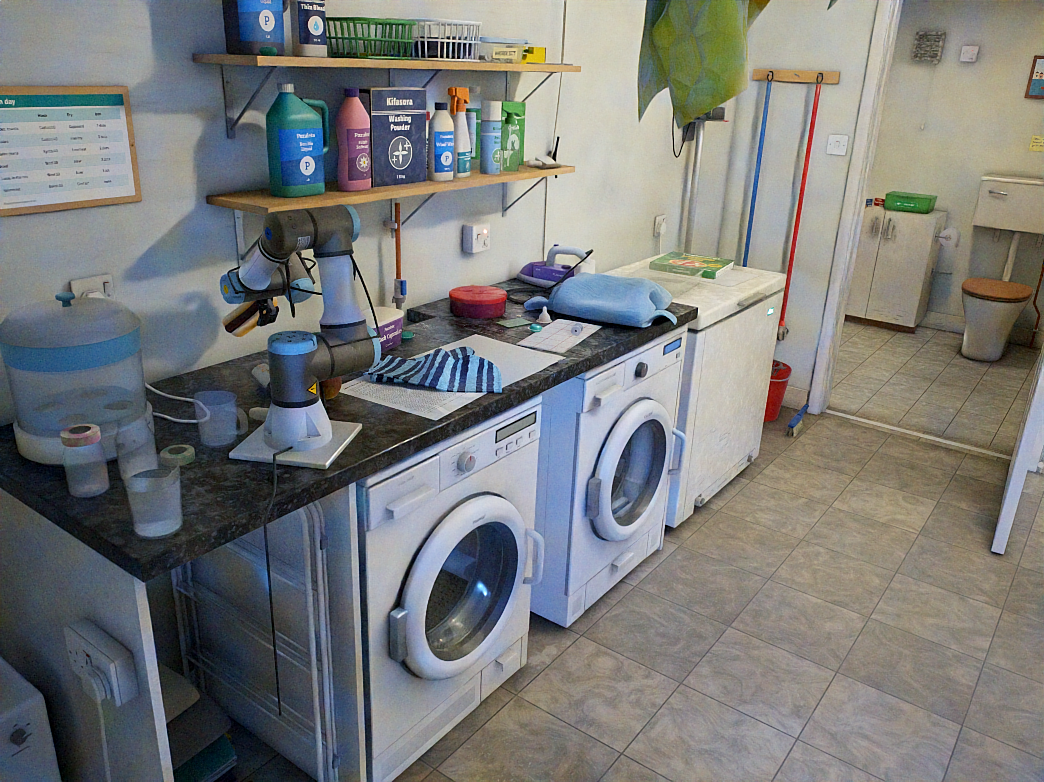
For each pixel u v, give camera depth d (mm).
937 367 4992
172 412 1762
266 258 1567
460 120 2302
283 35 1823
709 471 3215
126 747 1485
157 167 1803
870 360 5071
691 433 2970
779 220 4101
